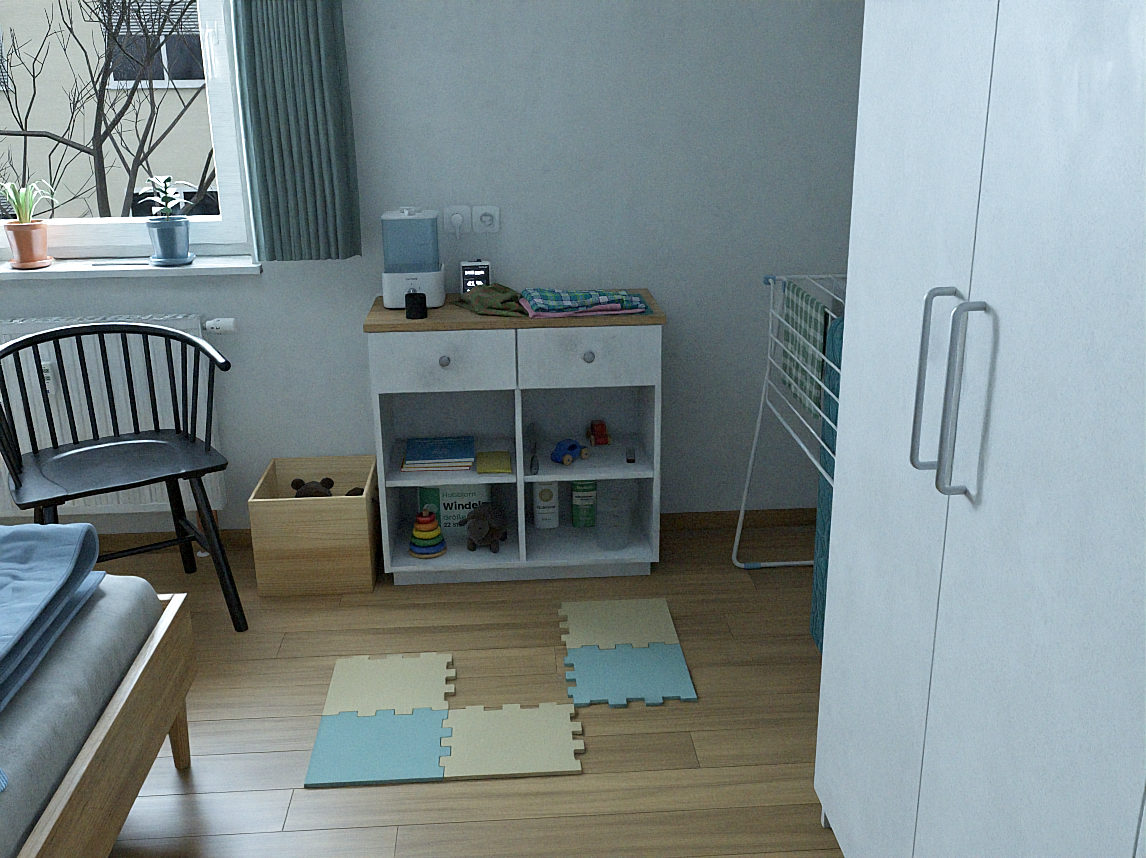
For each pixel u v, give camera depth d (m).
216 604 3.189
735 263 3.401
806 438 3.596
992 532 1.357
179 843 2.210
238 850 2.188
